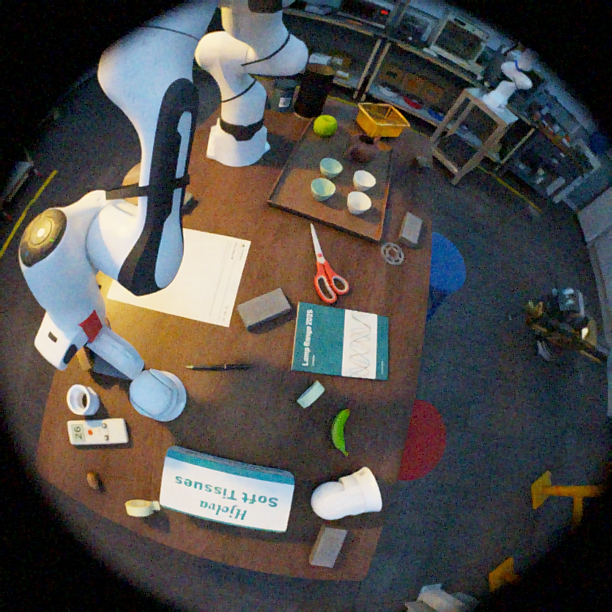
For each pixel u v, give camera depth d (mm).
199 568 898
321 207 760
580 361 1966
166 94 194
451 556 1165
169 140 225
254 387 575
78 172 1376
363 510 465
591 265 2663
